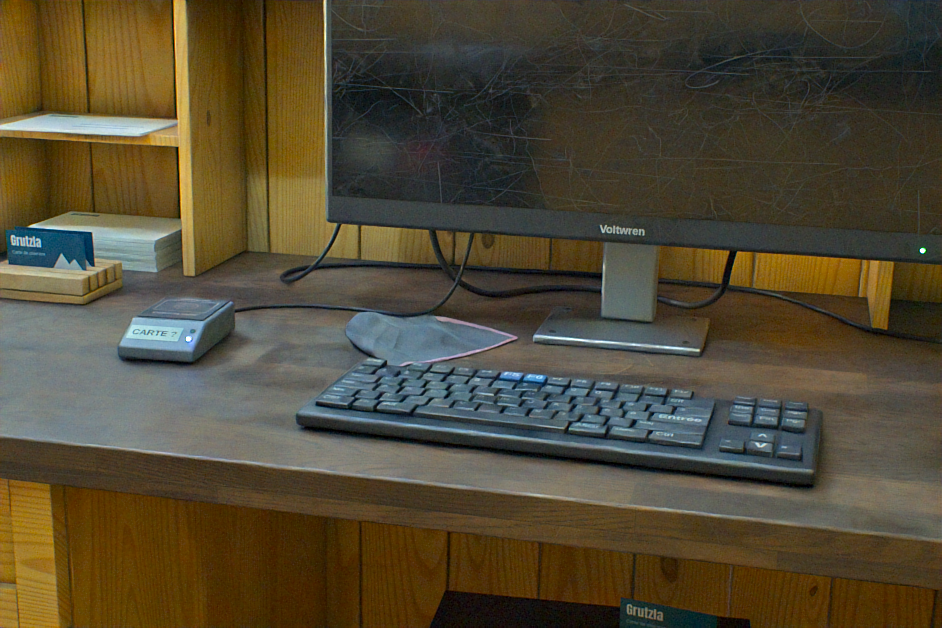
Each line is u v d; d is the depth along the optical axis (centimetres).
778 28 112.8
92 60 157.3
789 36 112.7
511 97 119.5
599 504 89.1
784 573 153.1
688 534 88.1
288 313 132.2
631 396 103.8
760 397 110.3
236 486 95.1
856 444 100.2
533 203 121.4
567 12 116.5
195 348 115.4
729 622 128.0
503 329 128.2
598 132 118.4
